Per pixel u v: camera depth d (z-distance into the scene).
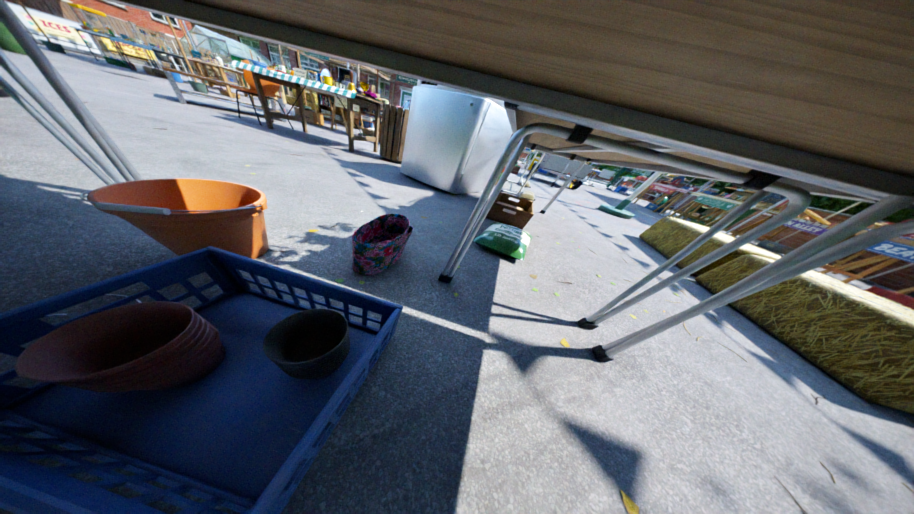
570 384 0.535
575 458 0.402
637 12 0.125
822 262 0.320
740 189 4.805
